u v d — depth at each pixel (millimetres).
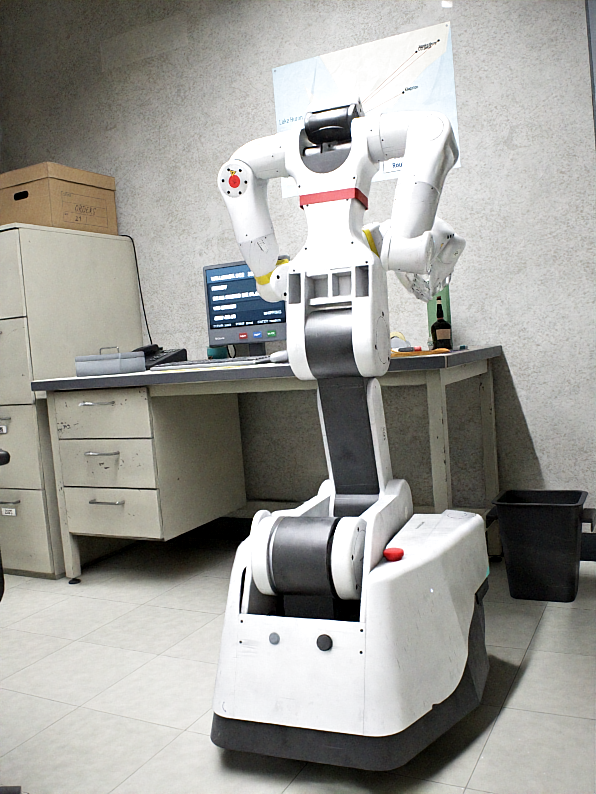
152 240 3127
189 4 2925
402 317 2658
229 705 1367
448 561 1482
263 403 2961
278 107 2792
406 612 1346
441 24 2479
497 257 2482
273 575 1378
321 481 2878
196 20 2918
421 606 1379
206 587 2500
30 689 1800
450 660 1404
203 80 2932
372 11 2586
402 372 1997
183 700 1691
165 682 1792
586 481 2425
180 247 3066
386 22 2568
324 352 1573
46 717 1649
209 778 1366
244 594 1414
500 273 2483
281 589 1391
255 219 1708
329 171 1610
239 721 1359
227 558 2830
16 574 2801
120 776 1392
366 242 1879
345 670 1300
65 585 2635
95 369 2554
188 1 2926
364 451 1662
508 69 2398
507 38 2388
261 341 2678
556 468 2466
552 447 2465
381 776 1331
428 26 2502
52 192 2797
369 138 1570
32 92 3356
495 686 1637
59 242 2777
